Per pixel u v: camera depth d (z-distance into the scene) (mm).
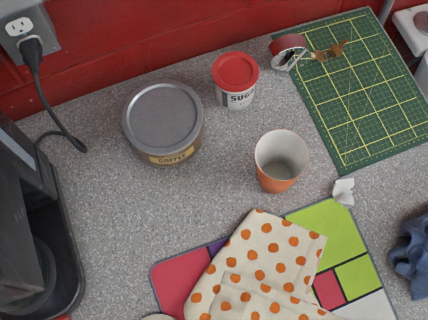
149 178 758
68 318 659
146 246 719
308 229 722
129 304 687
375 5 896
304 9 826
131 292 694
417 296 676
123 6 648
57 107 807
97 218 735
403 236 719
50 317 645
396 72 823
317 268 702
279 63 806
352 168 758
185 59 841
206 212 737
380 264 704
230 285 681
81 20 639
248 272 695
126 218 735
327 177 756
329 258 707
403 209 734
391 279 695
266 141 684
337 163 761
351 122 787
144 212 738
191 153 748
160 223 732
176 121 717
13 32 539
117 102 808
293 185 751
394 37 1065
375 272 697
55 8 595
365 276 695
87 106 806
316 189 749
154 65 821
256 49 843
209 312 658
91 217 736
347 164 761
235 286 679
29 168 600
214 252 713
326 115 792
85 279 689
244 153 772
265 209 738
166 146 703
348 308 679
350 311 677
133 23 692
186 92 732
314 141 778
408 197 741
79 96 817
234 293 674
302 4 809
